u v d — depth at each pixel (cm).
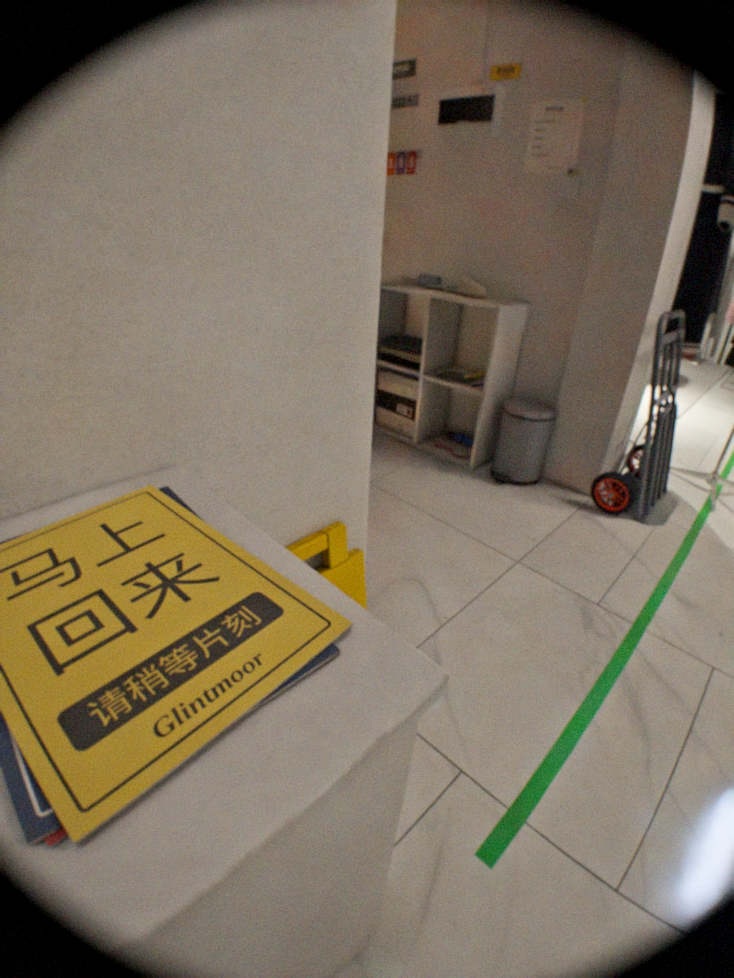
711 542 191.1
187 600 34.9
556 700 121.3
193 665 29.8
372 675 31.2
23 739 23.9
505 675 127.9
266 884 27.1
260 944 31.7
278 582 37.3
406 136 222.1
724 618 150.5
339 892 40.4
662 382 187.5
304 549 76.2
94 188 37.9
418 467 235.1
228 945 27.3
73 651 29.8
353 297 65.7
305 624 33.6
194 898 19.2
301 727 27.6
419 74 203.6
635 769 104.1
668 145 146.4
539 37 161.1
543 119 175.6
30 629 30.9
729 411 361.4
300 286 58.7
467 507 204.2
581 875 83.8
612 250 175.0
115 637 31.2
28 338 39.2
